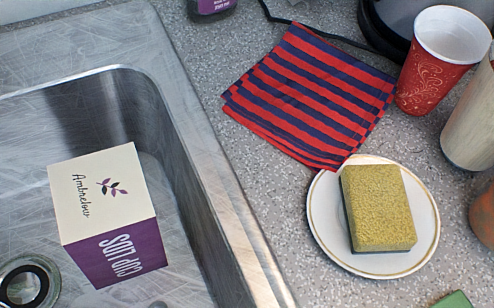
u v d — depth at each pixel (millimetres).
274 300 438
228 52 593
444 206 501
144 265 591
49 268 611
